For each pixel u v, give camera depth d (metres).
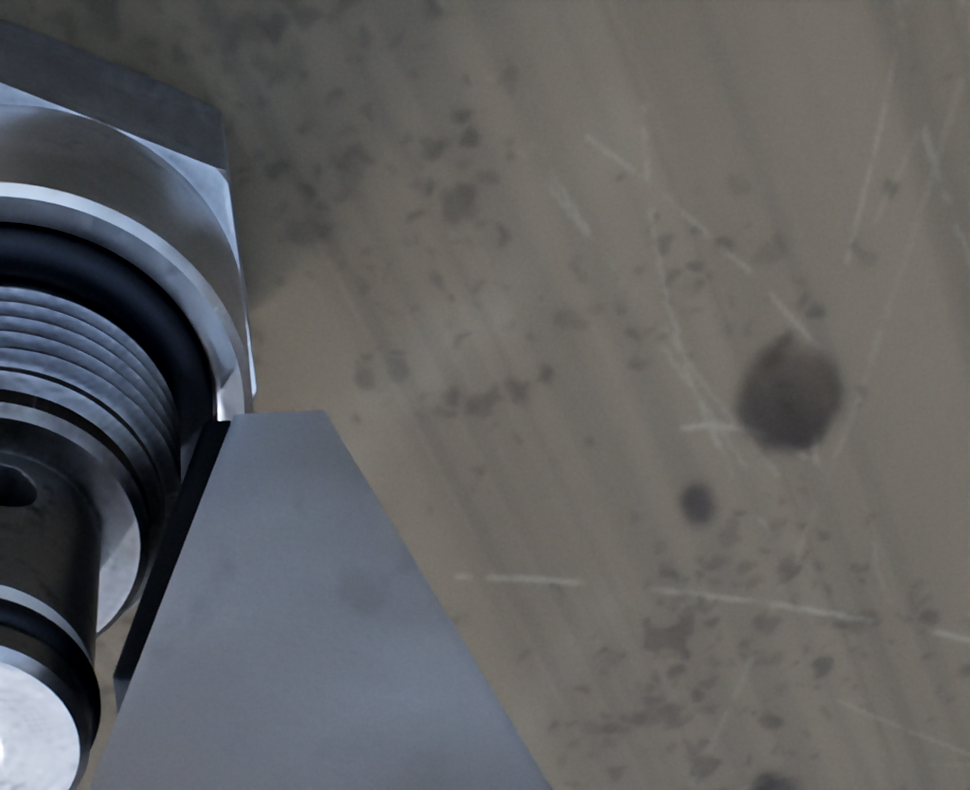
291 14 0.124
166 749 0.064
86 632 0.084
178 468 0.099
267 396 0.139
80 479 0.092
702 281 0.141
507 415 0.144
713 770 0.170
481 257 0.136
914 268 0.144
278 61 0.125
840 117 0.136
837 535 0.157
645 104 0.132
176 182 0.112
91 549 0.090
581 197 0.135
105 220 0.100
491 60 0.128
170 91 0.124
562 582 0.155
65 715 0.079
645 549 0.154
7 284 0.101
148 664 0.071
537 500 0.149
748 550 0.157
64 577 0.085
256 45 0.124
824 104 0.135
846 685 0.167
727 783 0.171
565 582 0.155
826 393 0.149
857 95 0.135
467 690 0.067
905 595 0.163
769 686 0.166
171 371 0.105
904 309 0.146
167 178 0.111
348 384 0.140
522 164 0.133
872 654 0.166
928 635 0.166
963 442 0.155
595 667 0.160
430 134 0.130
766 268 0.142
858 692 0.168
